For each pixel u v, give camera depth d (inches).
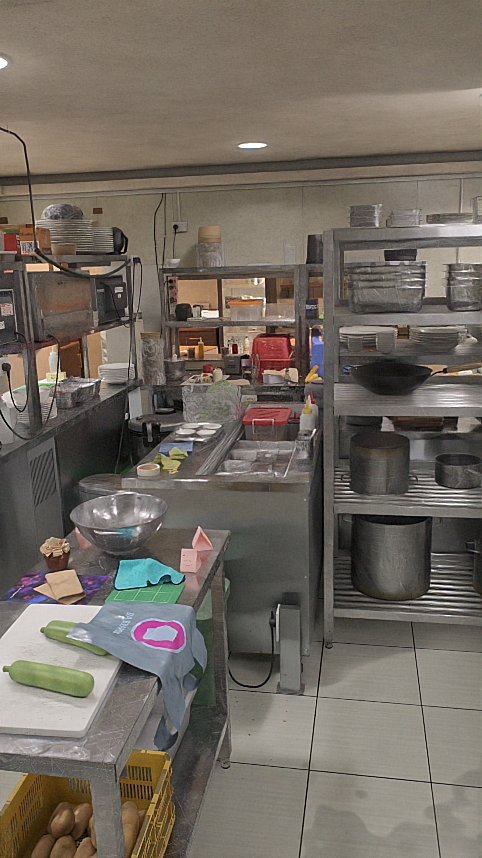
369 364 123.04
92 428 161.76
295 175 200.40
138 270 221.28
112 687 54.21
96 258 165.47
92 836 66.44
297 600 106.95
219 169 208.43
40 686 52.96
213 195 211.48
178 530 85.40
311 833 80.58
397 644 119.05
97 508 83.53
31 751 47.36
